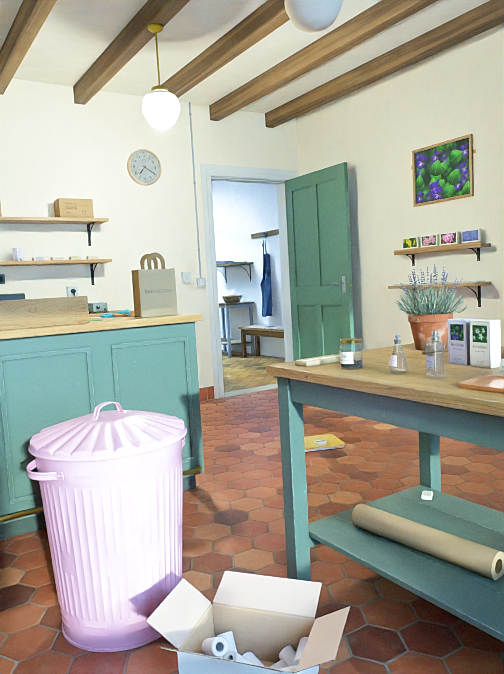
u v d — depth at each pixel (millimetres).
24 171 4342
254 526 2476
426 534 1727
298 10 2091
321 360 1851
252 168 5444
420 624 1716
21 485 2465
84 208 4406
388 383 1462
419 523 1792
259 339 8331
